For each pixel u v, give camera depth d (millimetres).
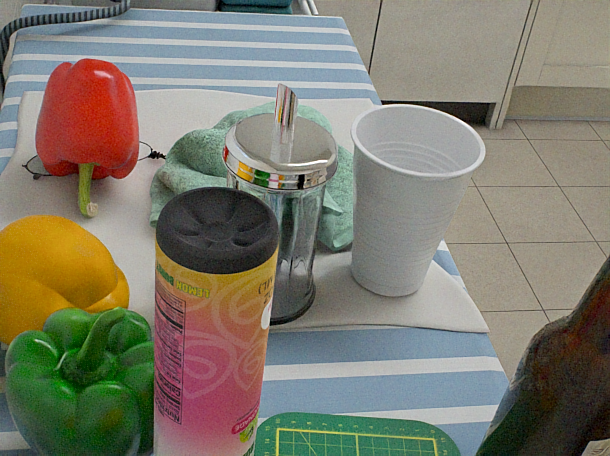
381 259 637
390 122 647
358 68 963
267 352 603
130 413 446
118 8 968
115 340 474
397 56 2447
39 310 511
